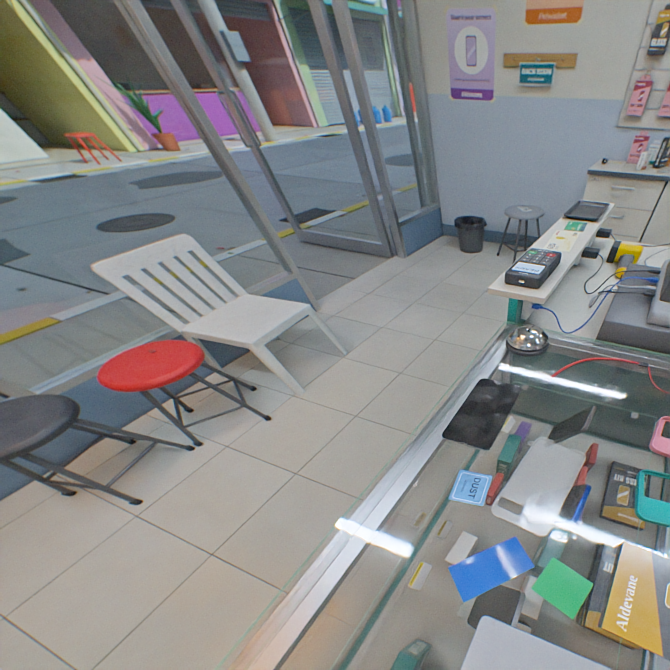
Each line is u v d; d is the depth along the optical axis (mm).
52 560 1129
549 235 862
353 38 1786
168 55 1211
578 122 2252
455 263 2905
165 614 1020
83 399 1378
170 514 1249
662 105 1993
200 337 1466
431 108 2492
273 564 1126
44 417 1017
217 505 1276
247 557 1142
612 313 641
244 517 1243
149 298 1343
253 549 1161
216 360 1811
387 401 1686
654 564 347
